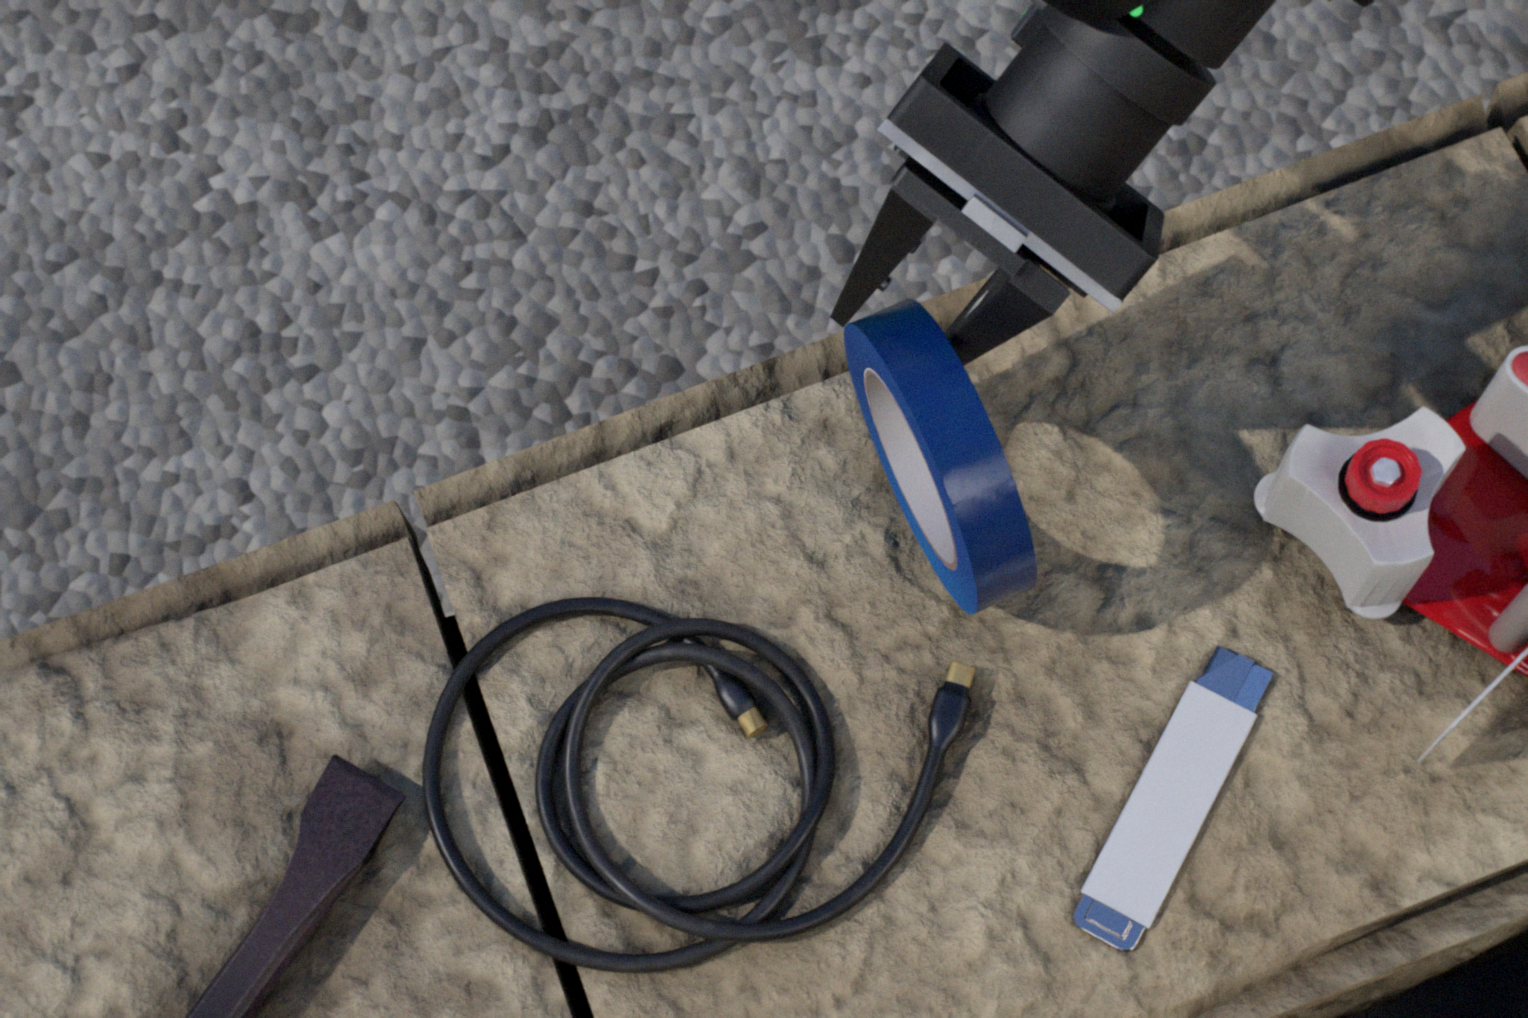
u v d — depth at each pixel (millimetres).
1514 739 823
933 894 817
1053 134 714
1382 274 890
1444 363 875
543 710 850
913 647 850
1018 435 877
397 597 871
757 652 846
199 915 833
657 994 810
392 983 820
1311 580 849
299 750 853
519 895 827
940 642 850
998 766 832
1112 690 840
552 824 827
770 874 811
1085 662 844
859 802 830
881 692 844
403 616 868
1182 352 884
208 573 882
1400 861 811
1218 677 835
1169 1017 804
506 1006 813
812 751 830
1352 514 803
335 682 861
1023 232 722
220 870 839
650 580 865
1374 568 791
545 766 835
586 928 820
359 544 890
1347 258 893
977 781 830
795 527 869
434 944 823
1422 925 813
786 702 831
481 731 882
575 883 826
